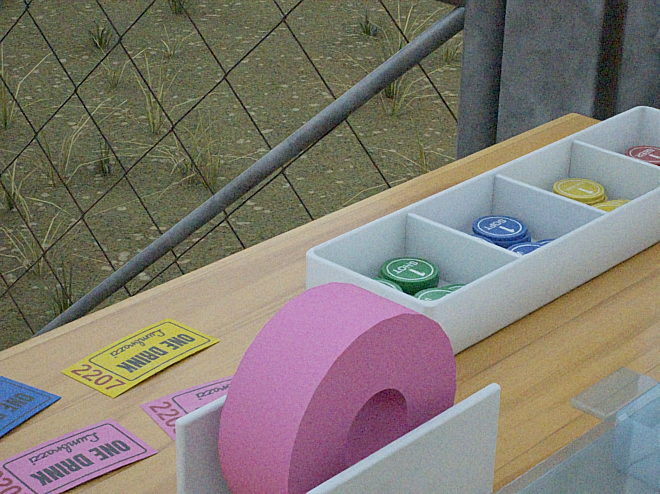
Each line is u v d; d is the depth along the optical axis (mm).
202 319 630
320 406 444
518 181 700
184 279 664
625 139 789
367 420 491
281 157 1214
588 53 959
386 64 1103
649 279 673
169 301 644
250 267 676
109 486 519
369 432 489
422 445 464
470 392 581
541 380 590
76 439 543
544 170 739
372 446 486
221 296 650
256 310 638
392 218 658
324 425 448
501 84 1016
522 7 984
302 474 448
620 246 679
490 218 699
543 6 972
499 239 681
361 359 452
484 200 707
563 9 962
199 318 631
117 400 570
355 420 494
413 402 480
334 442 455
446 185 766
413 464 463
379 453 451
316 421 444
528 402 575
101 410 563
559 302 651
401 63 1092
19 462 529
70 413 561
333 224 720
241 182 1256
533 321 635
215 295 650
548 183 745
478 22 1017
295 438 439
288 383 445
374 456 449
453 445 478
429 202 675
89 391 576
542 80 991
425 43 1070
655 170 720
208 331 621
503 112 1022
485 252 639
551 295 646
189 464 472
